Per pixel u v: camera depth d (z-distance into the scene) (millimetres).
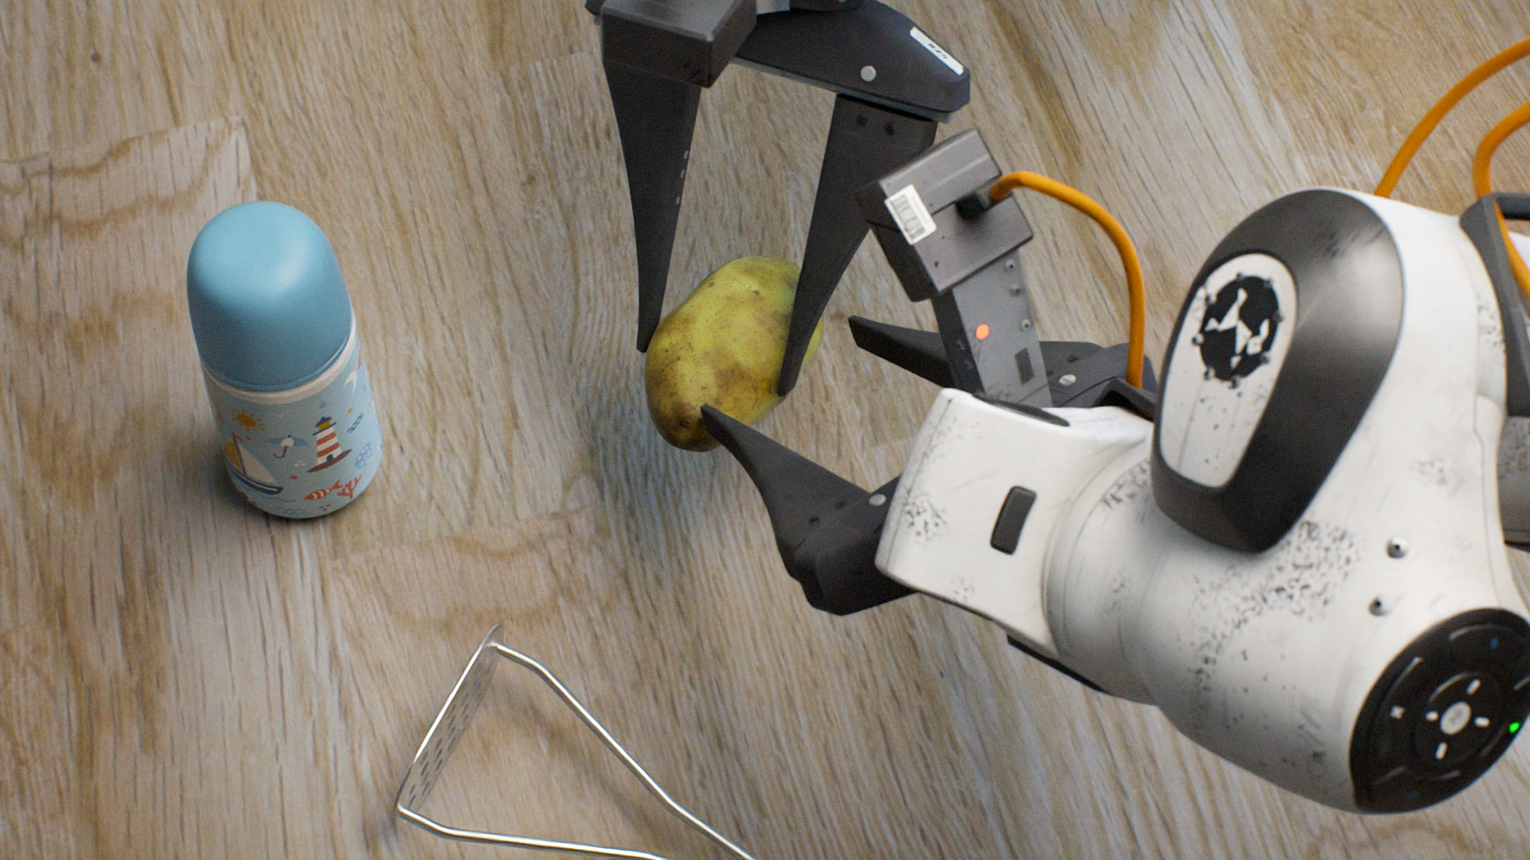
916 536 845
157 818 1088
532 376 1199
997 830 1097
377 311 1214
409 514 1162
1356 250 770
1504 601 761
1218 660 787
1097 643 844
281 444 1096
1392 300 762
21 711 1110
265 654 1127
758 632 1139
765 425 1190
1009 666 1134
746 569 1154
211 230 1033
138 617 1133
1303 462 768
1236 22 1313
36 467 1168
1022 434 847
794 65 1026
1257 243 790
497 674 1125
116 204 1239
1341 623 757
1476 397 772
